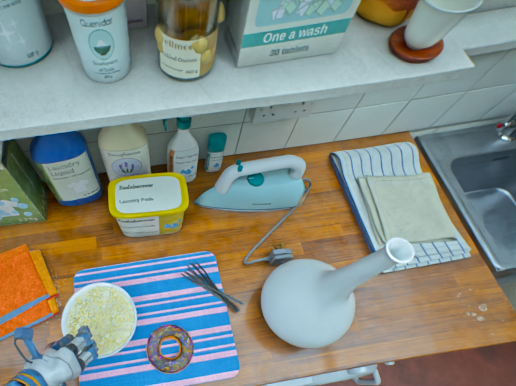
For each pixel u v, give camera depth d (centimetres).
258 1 36.5
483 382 150.6
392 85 43.9
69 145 65.1
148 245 79.0
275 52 42.9
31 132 41.3
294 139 86.7
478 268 75.9
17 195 70.2
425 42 42.1
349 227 80.3
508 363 153.7
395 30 45.1
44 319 71.6
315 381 91.2
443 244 76.0
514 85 82.0
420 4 40.1
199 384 67.0
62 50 45.7
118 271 76.1
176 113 42.3
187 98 42.0
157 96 42.1
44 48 44.1
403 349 69.1
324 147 89.9
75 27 36.8
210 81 43.1
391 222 77.1
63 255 78.2
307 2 37.8
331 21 40.5
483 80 78.3
